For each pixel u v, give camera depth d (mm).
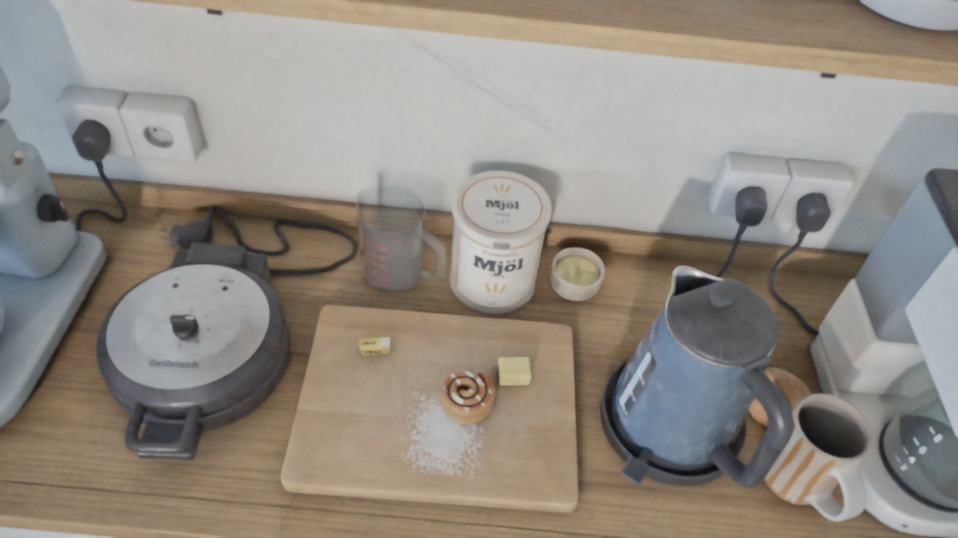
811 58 636
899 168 1013
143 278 1046
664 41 632
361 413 909
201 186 1118
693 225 1117
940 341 759
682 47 635
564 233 1123
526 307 1065
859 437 847
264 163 1076
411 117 999
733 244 1058
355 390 930
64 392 921
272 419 919
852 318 934
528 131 1005
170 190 1107
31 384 903
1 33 940
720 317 789
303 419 898
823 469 825
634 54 908
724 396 797
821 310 1105
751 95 941
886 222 1088
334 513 848
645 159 1028
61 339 970
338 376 941
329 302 1044
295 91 979
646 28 629
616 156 1028
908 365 909
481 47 914
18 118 1042
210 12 894
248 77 967
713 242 1123
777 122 969
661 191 1070
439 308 1052
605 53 909
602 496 887
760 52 634
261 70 958
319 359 955
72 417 900
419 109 989
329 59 940
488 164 1052
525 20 626
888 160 1004
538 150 1028
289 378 959
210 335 883
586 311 1069
